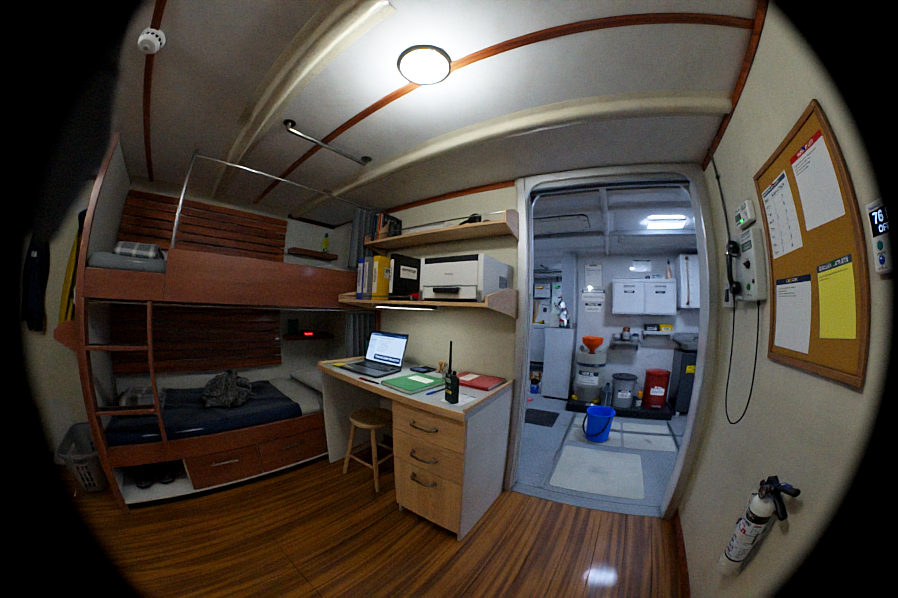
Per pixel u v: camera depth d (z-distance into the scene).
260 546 0.652
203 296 0.955
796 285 0.320
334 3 0.358
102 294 0.481
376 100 0.808
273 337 1.898
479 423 1.058
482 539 0.961
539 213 1.959
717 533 0.400
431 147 1.146
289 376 2.062
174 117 0.552
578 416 2.526
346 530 0.932
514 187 1.481
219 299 1.031
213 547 0.512
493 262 1.232
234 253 1.596
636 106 0.663
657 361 2.648
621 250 2.902
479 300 1.144
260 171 1.228
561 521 1.043
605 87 0.641
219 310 1.516
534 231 2.444
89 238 0.398
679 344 2.507
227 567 0.452
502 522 1.085
